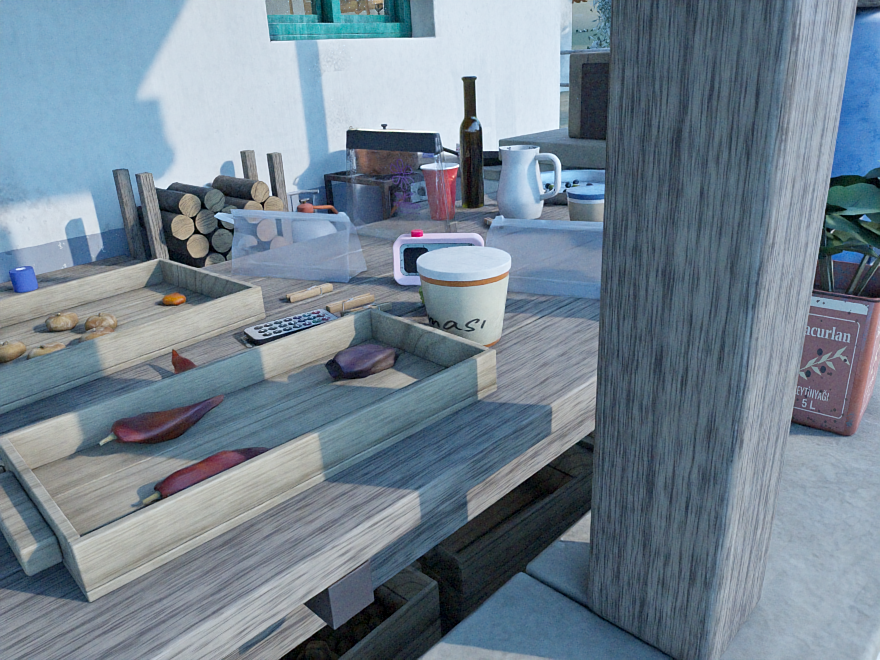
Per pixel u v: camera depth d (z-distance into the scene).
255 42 2.829
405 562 0.670
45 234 2.417
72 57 2.350
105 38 2.413
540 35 4.150
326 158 3.220
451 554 1.099
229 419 0.645
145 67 2.535
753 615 0.606
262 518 0.515
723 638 0.545
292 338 0.733
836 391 0.857
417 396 0.611
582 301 0.925
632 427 0.519
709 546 0.502
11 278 2.202
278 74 2.939
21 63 2.243
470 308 0.758
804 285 0.482
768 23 0.371
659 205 0.449
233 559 0.473
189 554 0.480
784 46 0.370
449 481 0.566
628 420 0.519
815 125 0.420
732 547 0.502
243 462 0.505
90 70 2.401
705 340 0.455
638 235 0.466
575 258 1.118
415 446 0.601
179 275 1.033
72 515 0.515
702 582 0.516
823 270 0.851
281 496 0.529
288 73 2.973
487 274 0.743
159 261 1.064
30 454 0.572
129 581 0.455
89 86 2.411
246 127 2.886
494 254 0.795
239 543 0.489
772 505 0.561
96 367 0.759
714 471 0.480
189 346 0.842
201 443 0.606
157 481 0.553
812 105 0.408
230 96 2.804
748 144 0.398
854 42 1.425
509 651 0.584
